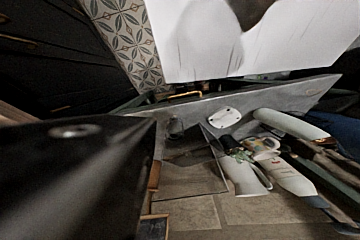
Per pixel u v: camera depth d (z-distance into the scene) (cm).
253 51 13.5
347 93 39.8
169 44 12.4
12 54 23.9
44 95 27.4
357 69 30.3
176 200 37.9
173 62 13.9
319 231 25.4
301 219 27.8
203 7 10.3
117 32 62.1
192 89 78.9
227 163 35.2
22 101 23.0
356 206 25.7
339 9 10.9
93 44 51.4
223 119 24.9
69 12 42.1
